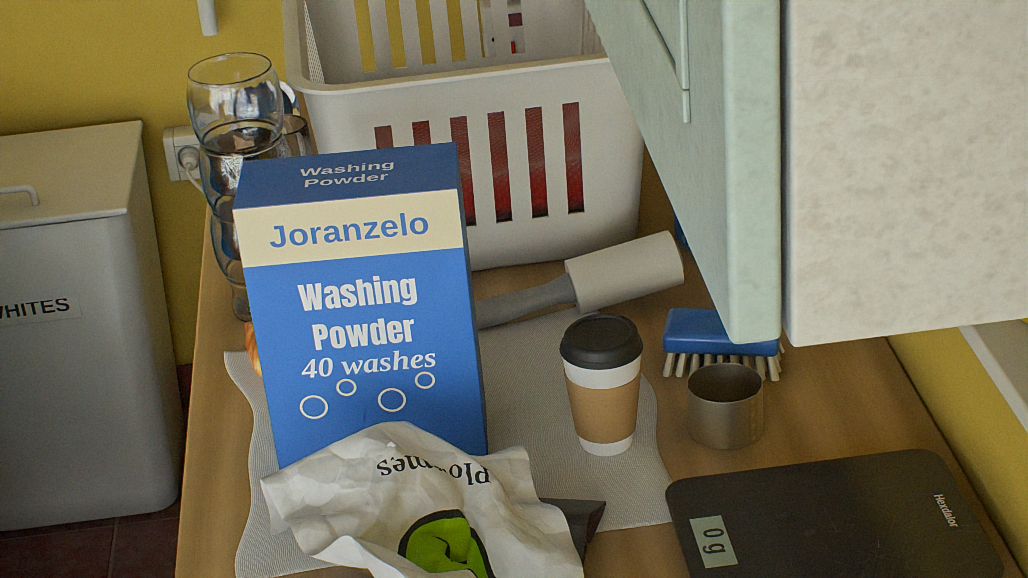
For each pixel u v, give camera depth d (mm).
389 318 1398
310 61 1846
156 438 2935
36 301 2770
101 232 2723
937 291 560
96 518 2991
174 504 3017
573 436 1495
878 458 1404
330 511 1270
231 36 2984
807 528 1334
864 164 536
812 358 1573
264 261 1370
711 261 579
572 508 1359
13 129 3019
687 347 1546
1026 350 1018
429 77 1624
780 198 542
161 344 2994
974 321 567
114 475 2951
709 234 577
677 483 1396
